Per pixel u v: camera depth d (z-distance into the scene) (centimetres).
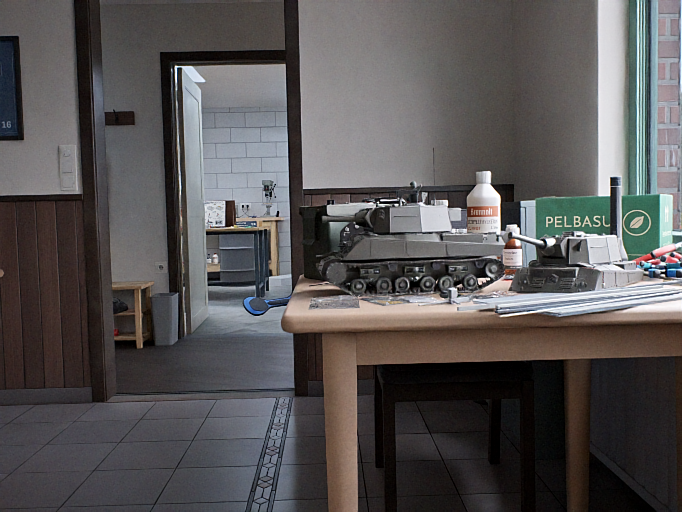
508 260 170.6
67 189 326.2
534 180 297.9
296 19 323.2
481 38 327.0
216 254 992.2
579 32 241.6
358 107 327.7
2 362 330.5
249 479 229.9
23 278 328.4
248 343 476.8
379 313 110.8
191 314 519.1
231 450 258.9
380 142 328.9
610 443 199.7
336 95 327.1
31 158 325.7
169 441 271.0
